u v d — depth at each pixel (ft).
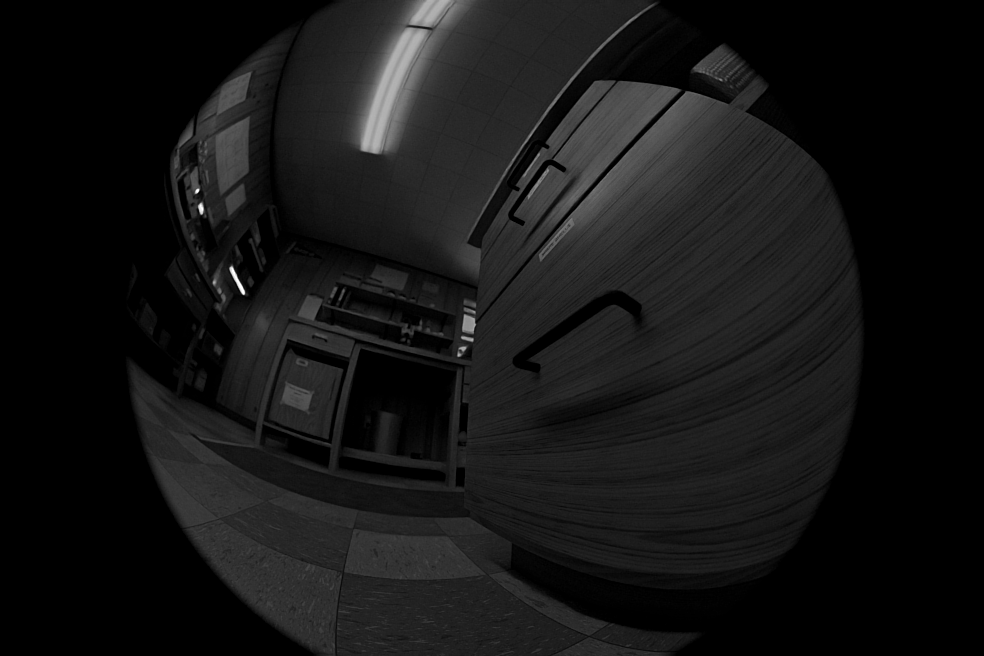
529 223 1.235
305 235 6.823
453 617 0.358
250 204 3.623
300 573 0.293
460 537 1.333
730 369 0.258
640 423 0.410
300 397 3.392
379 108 3.381
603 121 0.720
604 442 0.479
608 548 0.326
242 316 4.404
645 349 0.452
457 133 4.491
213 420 1.843
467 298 9.363
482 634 0.263
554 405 0.689
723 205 0.279
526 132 4.449
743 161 0.190
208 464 0.534
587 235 0.737
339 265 7.266
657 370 0.410
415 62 2.495
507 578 0.716
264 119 1.961
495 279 1.511
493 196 1.920
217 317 3.168
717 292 0.306
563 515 0.490
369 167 5.057
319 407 3.531
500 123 4.256
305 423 3.234
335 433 3.425
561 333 0.583
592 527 0.396
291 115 2.598
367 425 5.236
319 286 6.546
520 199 1.158
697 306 0.348
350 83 2.538
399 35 1.588
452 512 2.061
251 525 0.375
